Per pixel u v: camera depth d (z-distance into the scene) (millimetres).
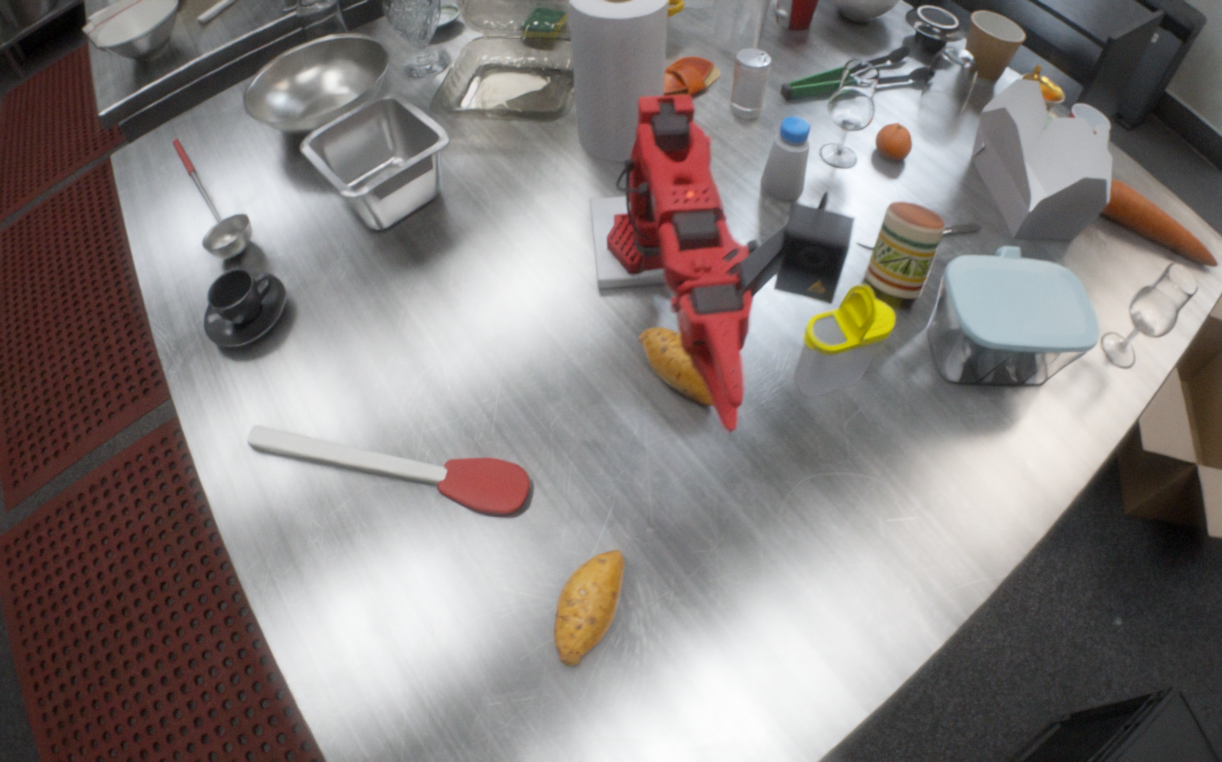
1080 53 1311
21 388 1794
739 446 718
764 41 1110
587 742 573
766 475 701
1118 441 707
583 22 766
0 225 2238
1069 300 683
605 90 840
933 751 1287
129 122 1095
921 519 670
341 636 621
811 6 1082
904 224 729
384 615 633
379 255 864
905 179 926
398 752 567
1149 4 1979
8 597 1446
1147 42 1266
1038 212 812
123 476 1635
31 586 1465
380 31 1164
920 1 1626
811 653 607
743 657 608
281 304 806
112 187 2264
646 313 806
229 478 707
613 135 903
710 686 596
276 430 722
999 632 1409
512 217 891
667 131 585
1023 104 876
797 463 706
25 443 1689
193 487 1618
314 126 938
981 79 1052
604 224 857
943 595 629
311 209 916
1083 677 1336
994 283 694
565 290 826
